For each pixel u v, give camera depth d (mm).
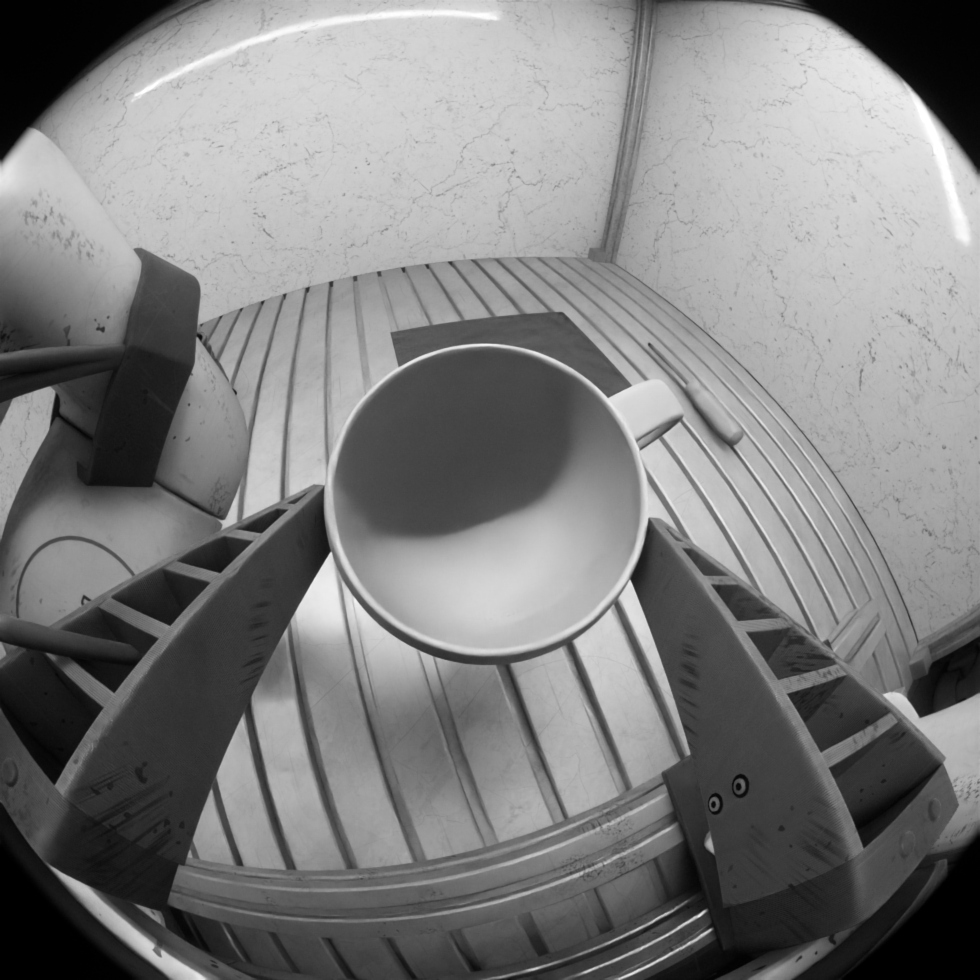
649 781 174
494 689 217
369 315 472
